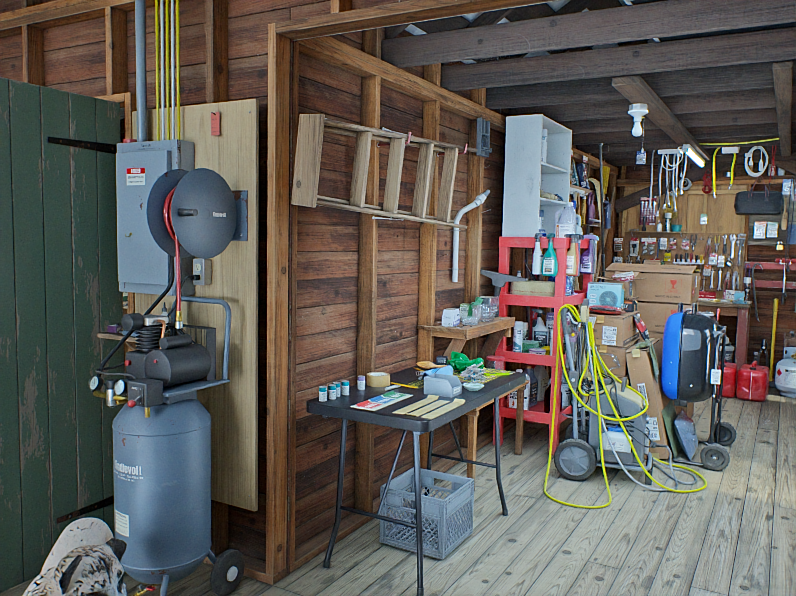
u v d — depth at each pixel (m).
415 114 3.826
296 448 3.068
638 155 6.949
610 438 4.064
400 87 3.541
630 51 3.469
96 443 3.059
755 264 7.184
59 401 2.885
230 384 2.852
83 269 2.946
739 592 2.861
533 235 4.616
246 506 2.856
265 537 2.960
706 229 7.454
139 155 2.845
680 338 4.512
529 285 4.655
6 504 2.708
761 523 3.576
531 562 3.089
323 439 3.247
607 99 4.130
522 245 4.635
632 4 2.881
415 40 3.375
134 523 2.519
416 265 3.951
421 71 3.855
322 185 3.114
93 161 2.956
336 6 2.498
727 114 4.907
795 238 6.983
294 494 2.929
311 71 2.990
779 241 7.091
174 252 2.623
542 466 4.409
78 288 2.931
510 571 3.001
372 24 2.504
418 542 2.807
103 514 3.118
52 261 2.818
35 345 2.775
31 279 2.742
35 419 2.795
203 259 2.811
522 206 4.639
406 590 2.822
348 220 3.314
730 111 4.896
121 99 3.077
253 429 2.808
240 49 2.840
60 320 2.866
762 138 5.877
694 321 4.505
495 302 4.442
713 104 4.398
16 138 2.653
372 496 3.505
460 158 4.382
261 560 2.973
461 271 4.503
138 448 2.488
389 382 3.236
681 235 7.521
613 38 2.923
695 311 4.726
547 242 4.550
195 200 2.533
